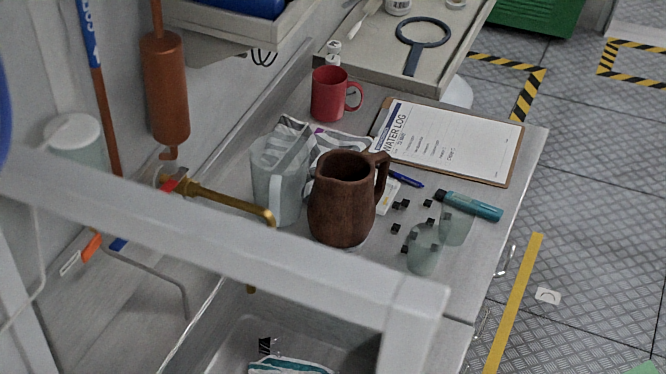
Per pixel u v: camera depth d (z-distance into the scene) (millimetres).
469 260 1378
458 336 1264
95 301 1215
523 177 1527
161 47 1032
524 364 2321
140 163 1224
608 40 3512
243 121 1528
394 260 1380
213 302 1338
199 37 1191
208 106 1383
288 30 1084
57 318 1126
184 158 1366
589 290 2515
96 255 1167
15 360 994
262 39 1071
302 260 613
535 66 3382
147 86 1086
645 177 2884
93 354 1248
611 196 2817
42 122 956
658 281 2538
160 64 1044
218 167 1483
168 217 648
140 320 1294
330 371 1419
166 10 1112
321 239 1364
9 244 980
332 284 597
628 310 2458
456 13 1950
